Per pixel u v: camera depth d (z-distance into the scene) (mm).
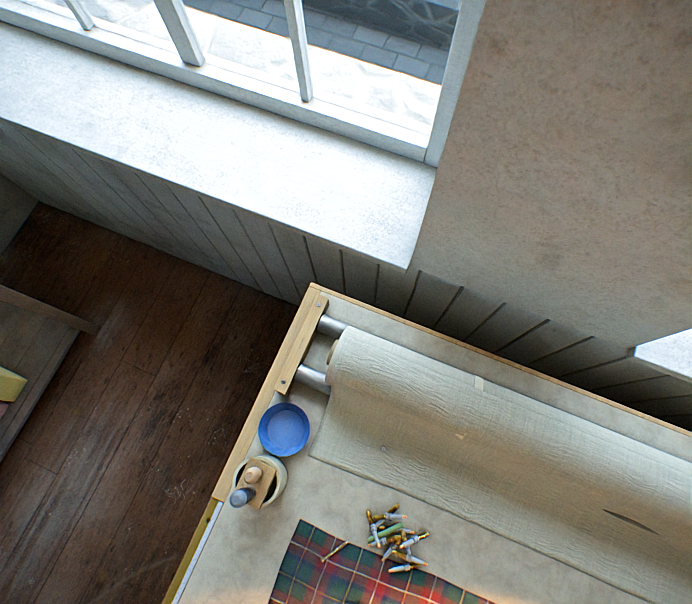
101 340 1987
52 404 1908
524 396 898
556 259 776
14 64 1248
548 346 1191
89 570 1712
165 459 1829
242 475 867
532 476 904
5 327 1880
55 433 1870
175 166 1133
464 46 764
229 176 1120
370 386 883
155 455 1836
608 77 432
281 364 1049
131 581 1698
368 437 989
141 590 1688
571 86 457
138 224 1804
